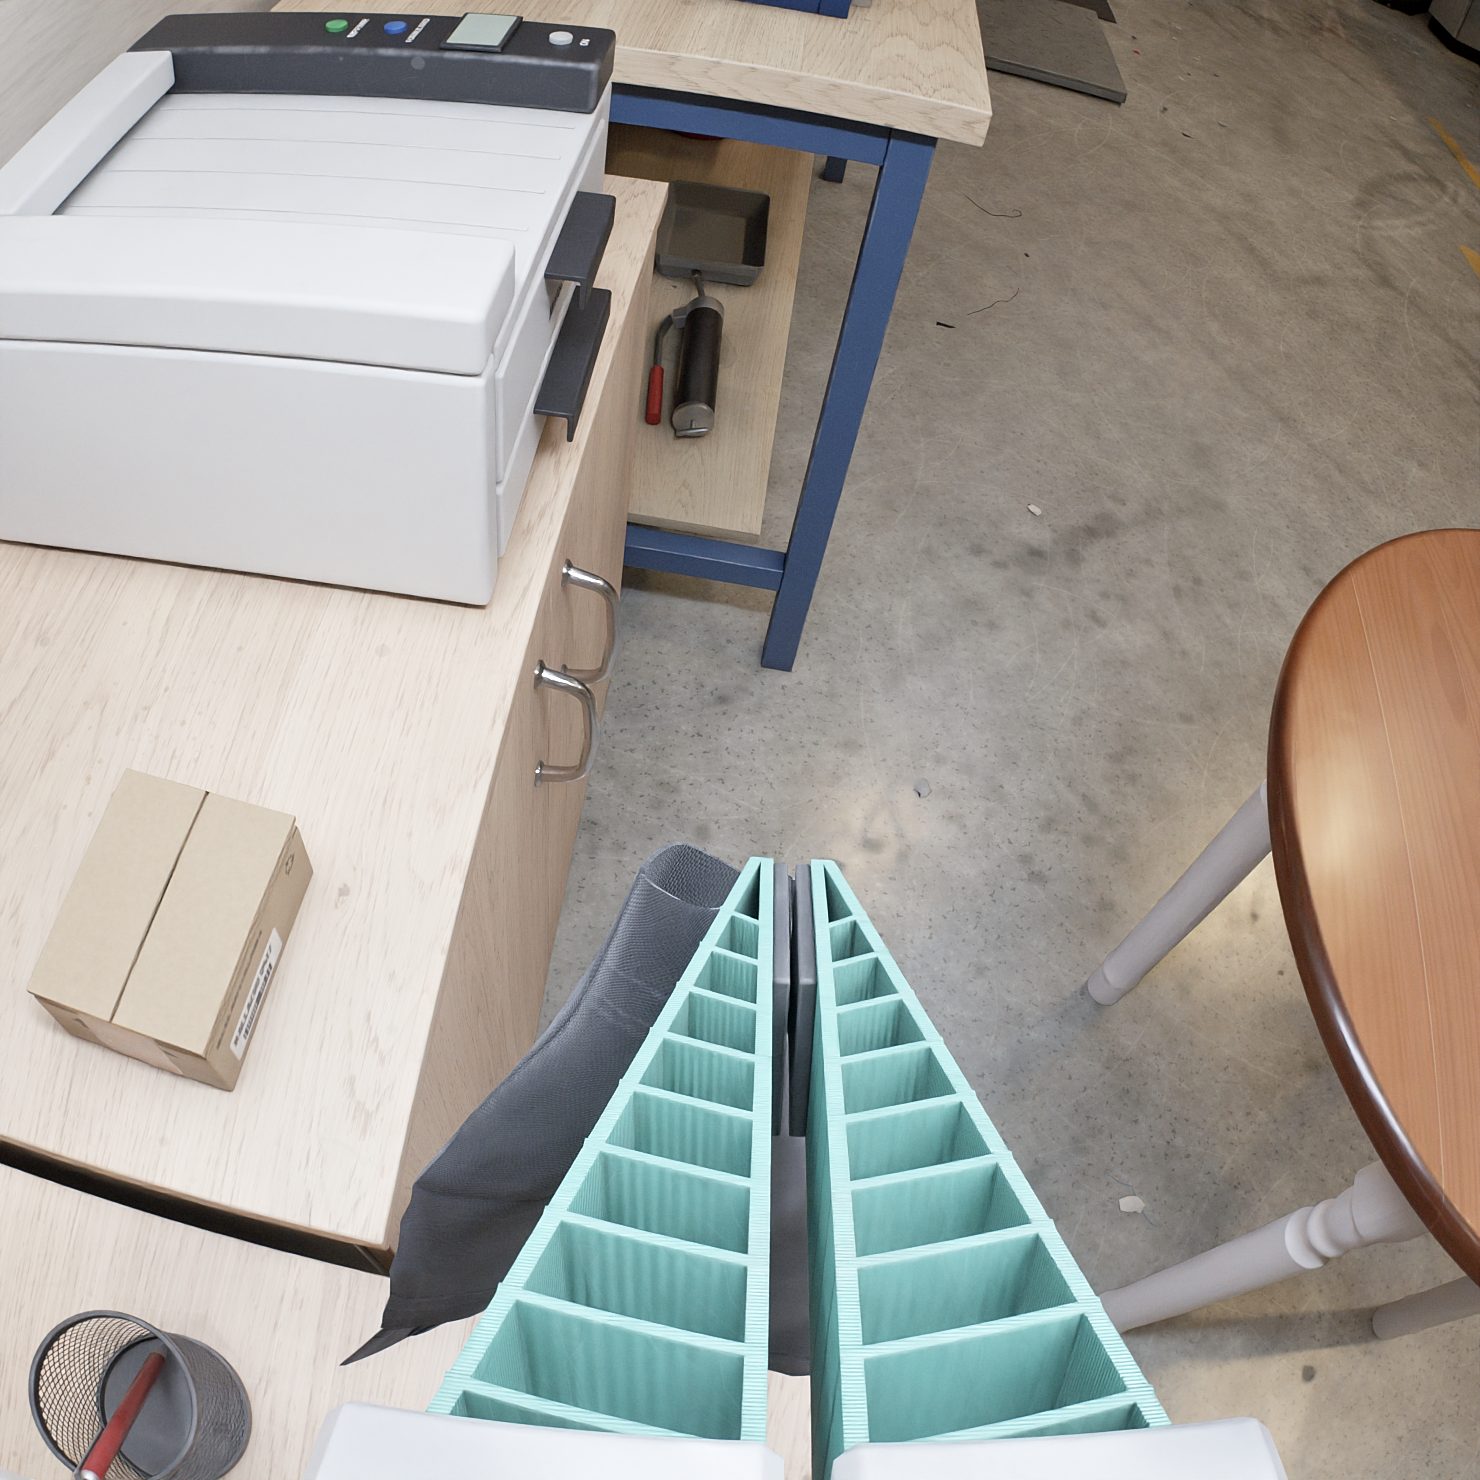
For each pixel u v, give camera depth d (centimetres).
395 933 60.6
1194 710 178.9
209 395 59.2
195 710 66.3
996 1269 8.9
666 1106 10.8
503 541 72.0
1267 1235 89.4
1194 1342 124.5
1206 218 272.9
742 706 168.1
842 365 127.2
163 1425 47.5
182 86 72.2
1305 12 420.5
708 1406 7.9
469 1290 22.5
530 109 74.3
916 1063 11.7
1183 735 175.8
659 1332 7.8
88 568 71.0
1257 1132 141.0
